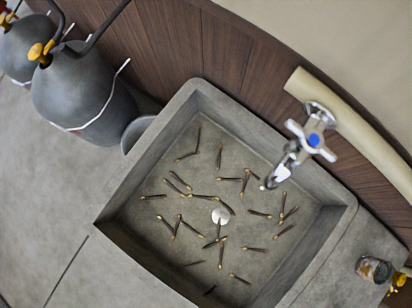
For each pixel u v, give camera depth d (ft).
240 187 2.537
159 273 2.043
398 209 1.611
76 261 4.319
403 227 1.769
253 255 2.452
